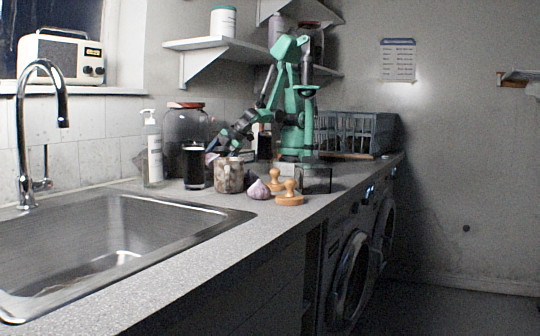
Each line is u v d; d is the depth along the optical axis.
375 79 2.100
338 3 2.102
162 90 1.183
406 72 2.013
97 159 0.972
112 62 1.121
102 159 0.989
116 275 0.444
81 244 0.811
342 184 1.101
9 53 0.813
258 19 1.639
